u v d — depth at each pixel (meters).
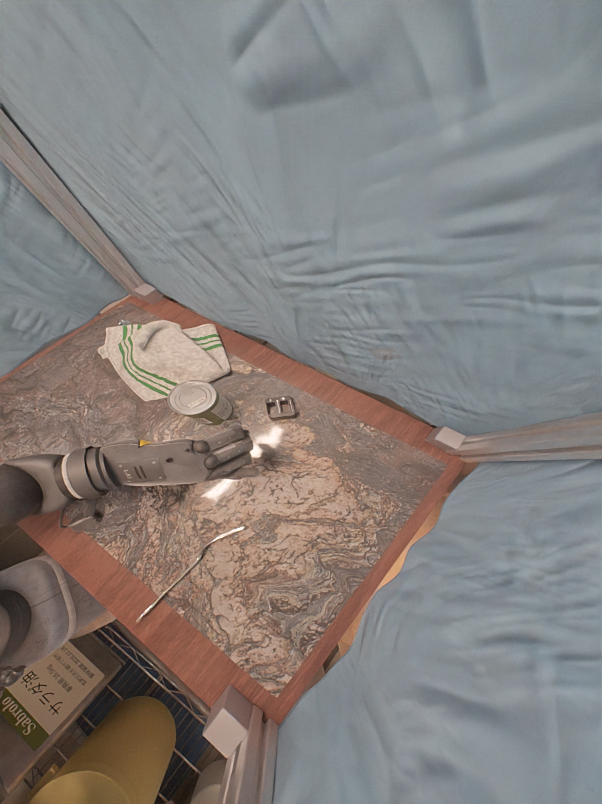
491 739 0.159
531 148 0.122
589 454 0.238
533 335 0.208
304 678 0.325
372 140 0.153
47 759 0.771
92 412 0.490
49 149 0.334
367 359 0.374
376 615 0.322
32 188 0.374
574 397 0.238
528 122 0.116
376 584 0.362
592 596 0.177
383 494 0.409
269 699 0.318
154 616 0.357
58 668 0.694
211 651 0.339
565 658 0.159
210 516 0.406
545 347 0.211
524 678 0.168
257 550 0.385
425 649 0.238
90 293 0.556
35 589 0.413
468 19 0.103
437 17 0.107
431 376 0.339
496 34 0.102
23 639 0.385
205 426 0.469
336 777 0.219
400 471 0.423
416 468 0.424
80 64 0.204
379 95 0.135
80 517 0.274
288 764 0.258
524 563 0.233
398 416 0.463
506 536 0.266
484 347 0.248
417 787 0.170
